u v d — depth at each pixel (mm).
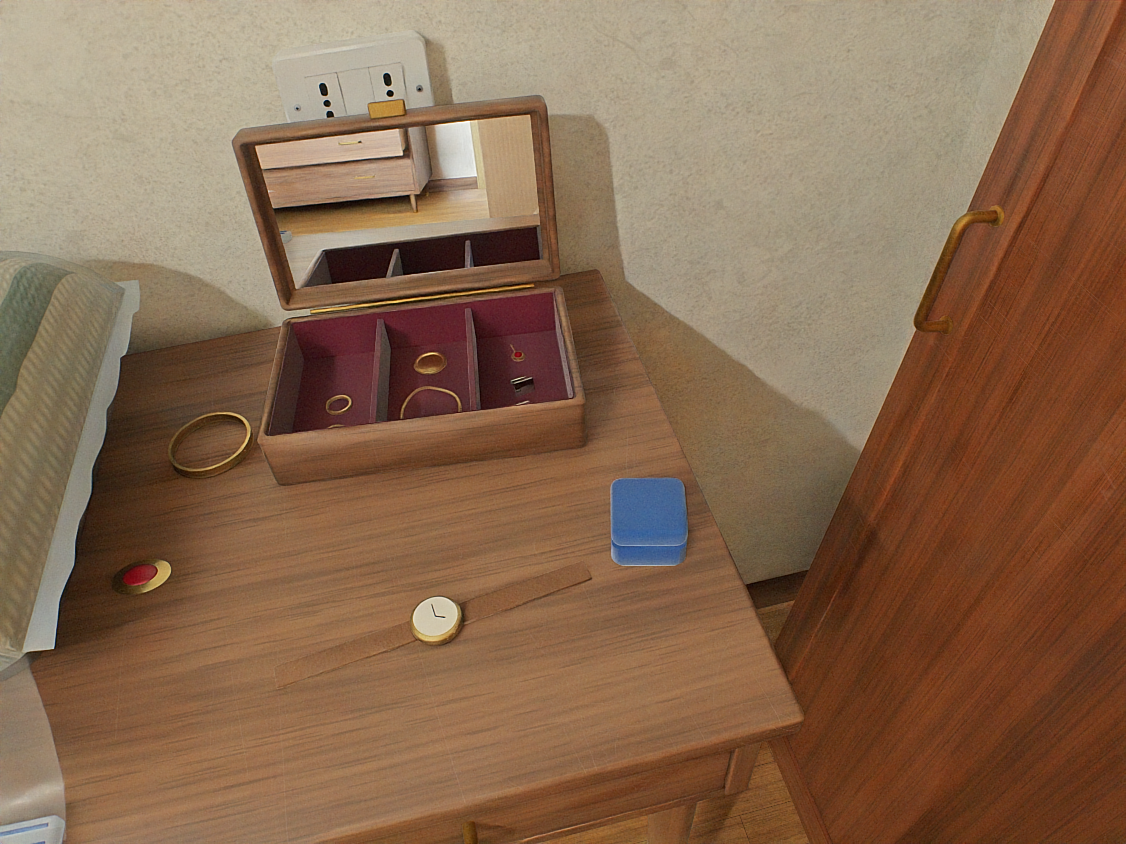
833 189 820
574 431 605
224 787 449
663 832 674
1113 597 574
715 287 875
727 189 793
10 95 591
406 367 689
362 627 519
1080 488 595
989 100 765
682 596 522
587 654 497
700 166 769
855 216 850
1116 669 577
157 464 635
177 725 477
